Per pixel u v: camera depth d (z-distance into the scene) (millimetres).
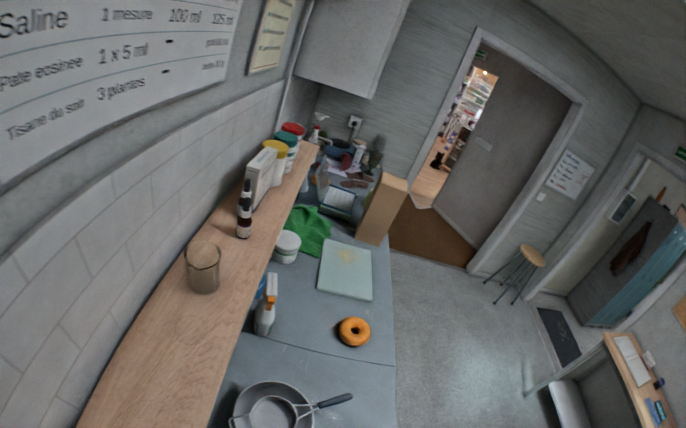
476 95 7237
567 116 1843
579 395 1370
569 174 2024
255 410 475
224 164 619
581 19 1131
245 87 600
